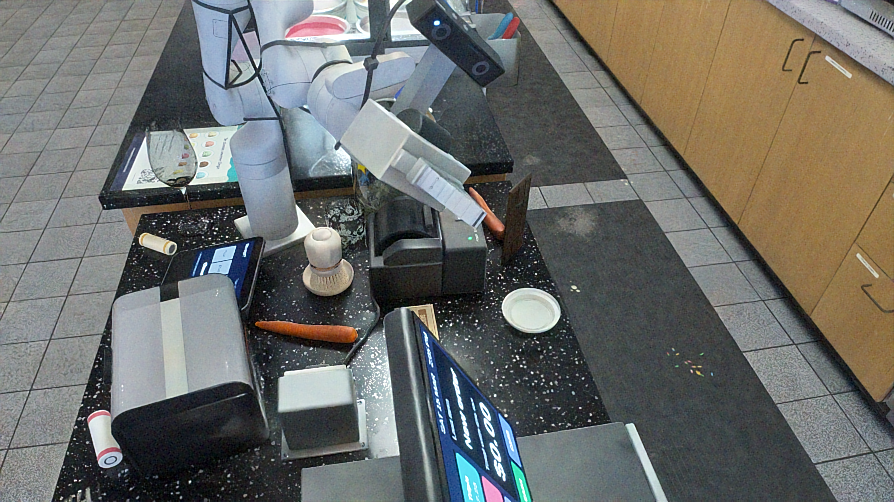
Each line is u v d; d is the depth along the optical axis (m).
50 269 2.214
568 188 2.629
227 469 0.818
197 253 1.105
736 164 2.258
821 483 1.624
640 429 1.750
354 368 0.948
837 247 1.798
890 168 1.579
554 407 0.899
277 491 0.796
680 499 1.592
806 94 1.857
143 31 3.866
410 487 0.394
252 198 1.084
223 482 0.803
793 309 2.112
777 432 1.742
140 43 3.725
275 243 1.142
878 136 1.606
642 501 0.685
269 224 1.122
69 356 1.917
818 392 1.851
